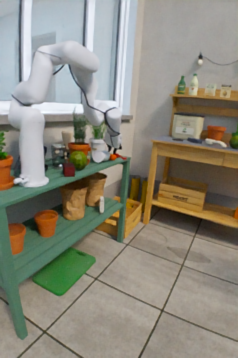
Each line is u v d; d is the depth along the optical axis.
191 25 1.822
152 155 1.831
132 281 1.356
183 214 2.303
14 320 0.889
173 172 2.298
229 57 1.751
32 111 0.783
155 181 2.429
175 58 1.978
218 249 1.728
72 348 0.920
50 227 1.129
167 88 2.096
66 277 1.315
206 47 1.819
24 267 0.920
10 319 1.026
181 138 1.921
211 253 1.674
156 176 2.409
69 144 1.182
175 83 2.045
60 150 1.089
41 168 0.882
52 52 0.803
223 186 2.079
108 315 1.108
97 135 1.457
